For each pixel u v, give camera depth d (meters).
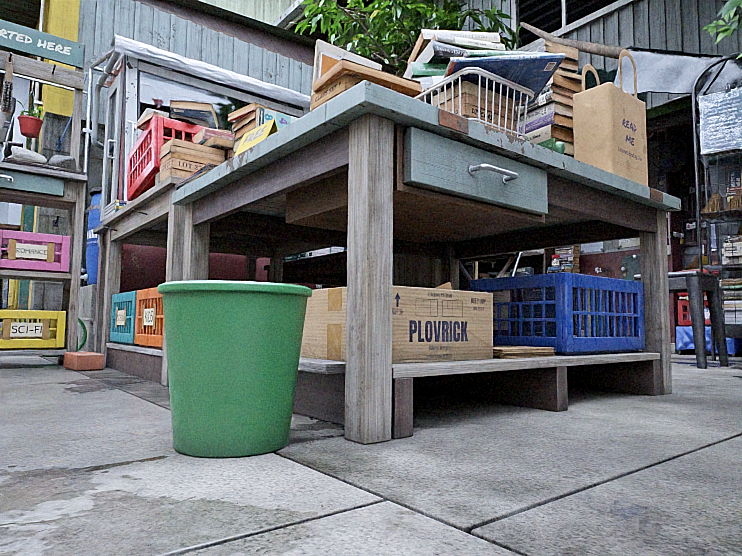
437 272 2.217
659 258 1.486
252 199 1.176
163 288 0.738
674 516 0.513
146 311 1.770
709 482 0.628
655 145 4.383
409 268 2.118
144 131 1.781
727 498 0.569
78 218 2.225
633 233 1.576
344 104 0.848
